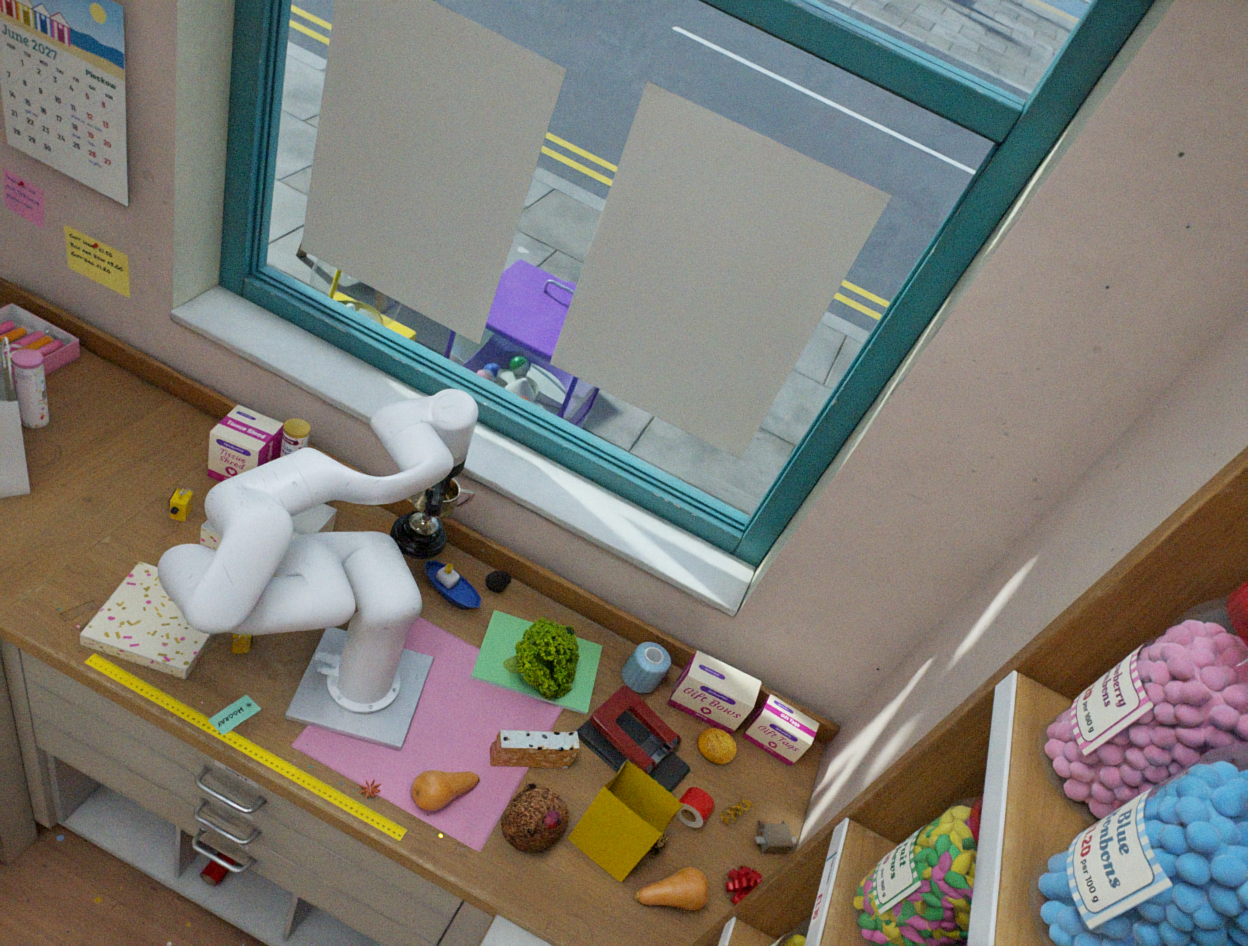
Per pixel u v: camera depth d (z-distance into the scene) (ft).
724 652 6.362
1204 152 3.723
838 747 6.075
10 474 5.618
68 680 5.348
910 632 5.674
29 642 5.128
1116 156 3.841
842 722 6.301
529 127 5.274
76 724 5.668
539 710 5.842
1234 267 3.917
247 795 5.365
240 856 5.929
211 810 5.676
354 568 4.907
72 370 6.587
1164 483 3.804
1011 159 4.391
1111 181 3.899
